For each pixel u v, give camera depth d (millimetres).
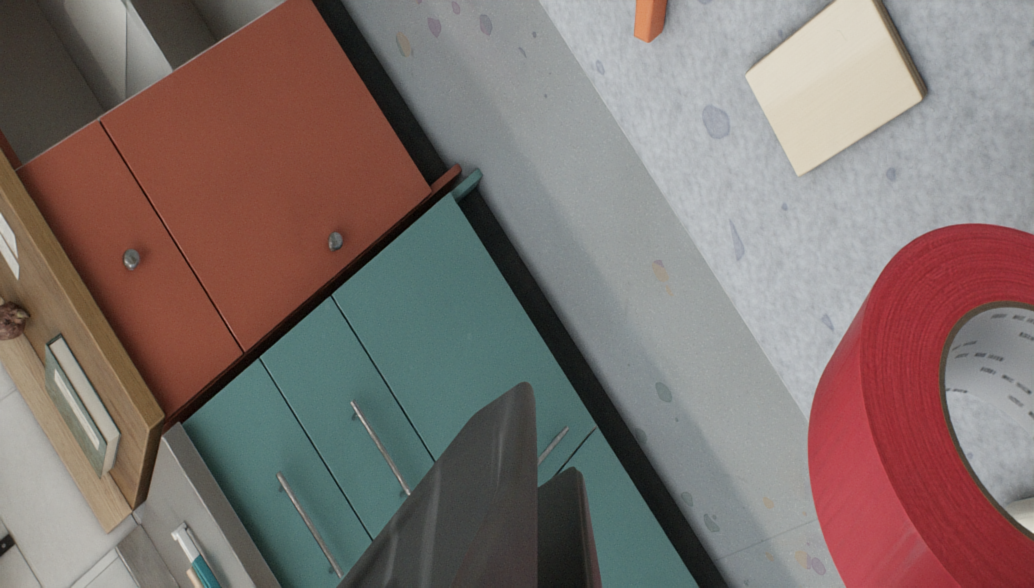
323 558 1861
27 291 2064
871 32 460
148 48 2148
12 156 1922
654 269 2009
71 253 1894
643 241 1996
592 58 611
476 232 2302
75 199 1927
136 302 1917
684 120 579
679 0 543
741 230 584
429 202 2329
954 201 476
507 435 153
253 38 2197
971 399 518
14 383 2264
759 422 1980
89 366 1947
